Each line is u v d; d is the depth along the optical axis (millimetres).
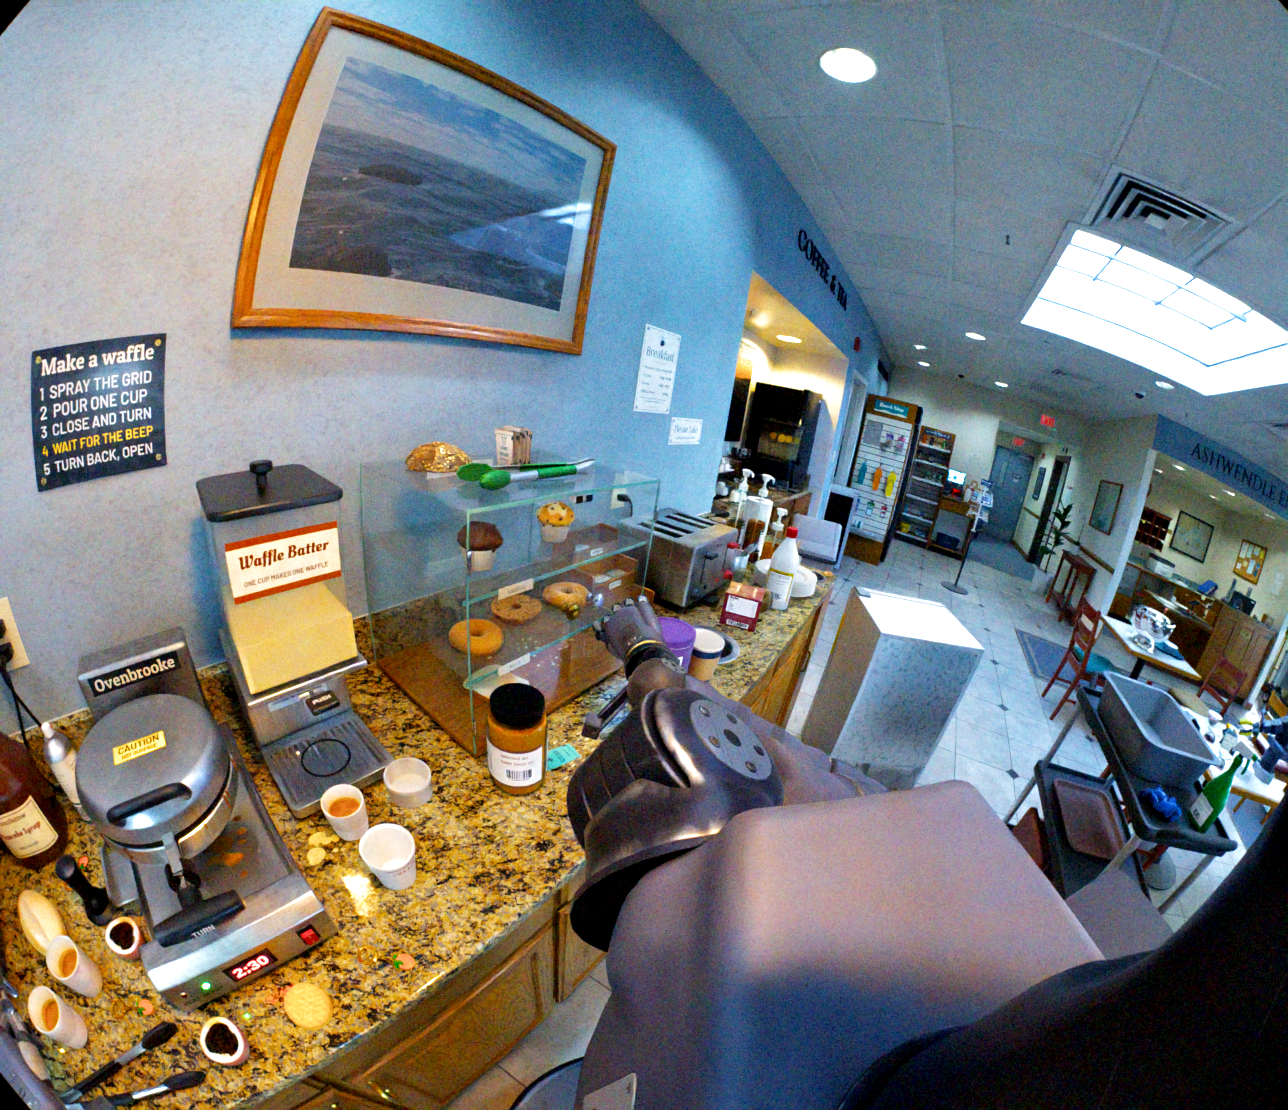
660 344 1437
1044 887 108
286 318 532
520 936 530
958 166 1205
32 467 241
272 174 398
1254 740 1297
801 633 1592
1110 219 996
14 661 226
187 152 273
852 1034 72
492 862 533
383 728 719
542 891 507
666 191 1191
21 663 239
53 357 228
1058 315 2457
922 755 1710
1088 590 4250
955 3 431
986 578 5745
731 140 1347
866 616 1745
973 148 1044
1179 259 861
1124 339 2167
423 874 484
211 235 382
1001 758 2123
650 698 262
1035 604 4986
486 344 920
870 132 1210
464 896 471
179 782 259
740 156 1432
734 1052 71
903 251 2300
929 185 1443
